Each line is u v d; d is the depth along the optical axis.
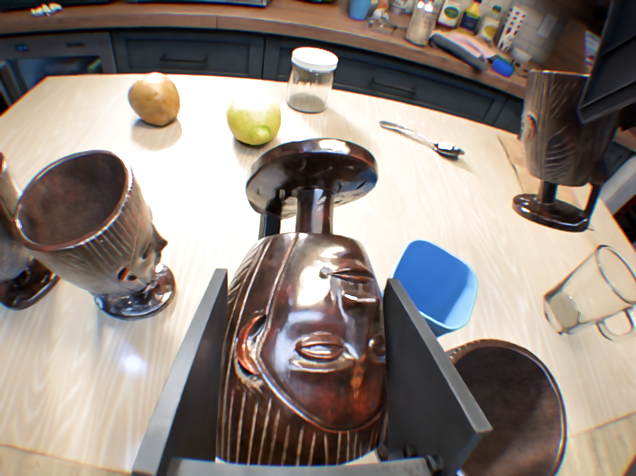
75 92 0.451
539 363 0.142
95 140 0.377
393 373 0.103
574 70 0.894
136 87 0.370
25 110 0.400
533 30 1.082
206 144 0.406
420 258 0.241
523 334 0.305
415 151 0.487
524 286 0.351
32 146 0.349
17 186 0.176
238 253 0.309
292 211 0.178
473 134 0.583
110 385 0.205
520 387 0.156
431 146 0.509
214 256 0.301
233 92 0.508
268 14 0.696
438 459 0.063
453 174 0.469
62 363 0.203
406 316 0.098
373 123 0.518
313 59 0.434
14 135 0.357
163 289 0.257
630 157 0.934
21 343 0.201
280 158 0.130
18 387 0.179
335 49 0.750
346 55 0.763
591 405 0.256
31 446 0.157
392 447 0.093
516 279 0.355
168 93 0.384
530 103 0.202
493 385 0.175
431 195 0.423
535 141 0.210
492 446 0.154
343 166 0.131
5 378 0.179
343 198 0.161
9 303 0.210
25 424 0.165
